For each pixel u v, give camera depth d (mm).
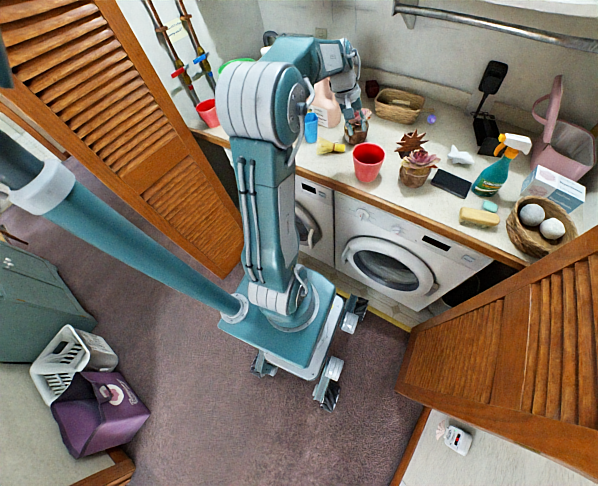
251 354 1372
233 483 1049
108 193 2215
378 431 1124
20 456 806
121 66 600
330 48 393
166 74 900
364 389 1231
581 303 320
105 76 581
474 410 483
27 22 421
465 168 787
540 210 607
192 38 913
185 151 919
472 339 643
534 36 483
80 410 1084
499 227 661
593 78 650
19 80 445
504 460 522
